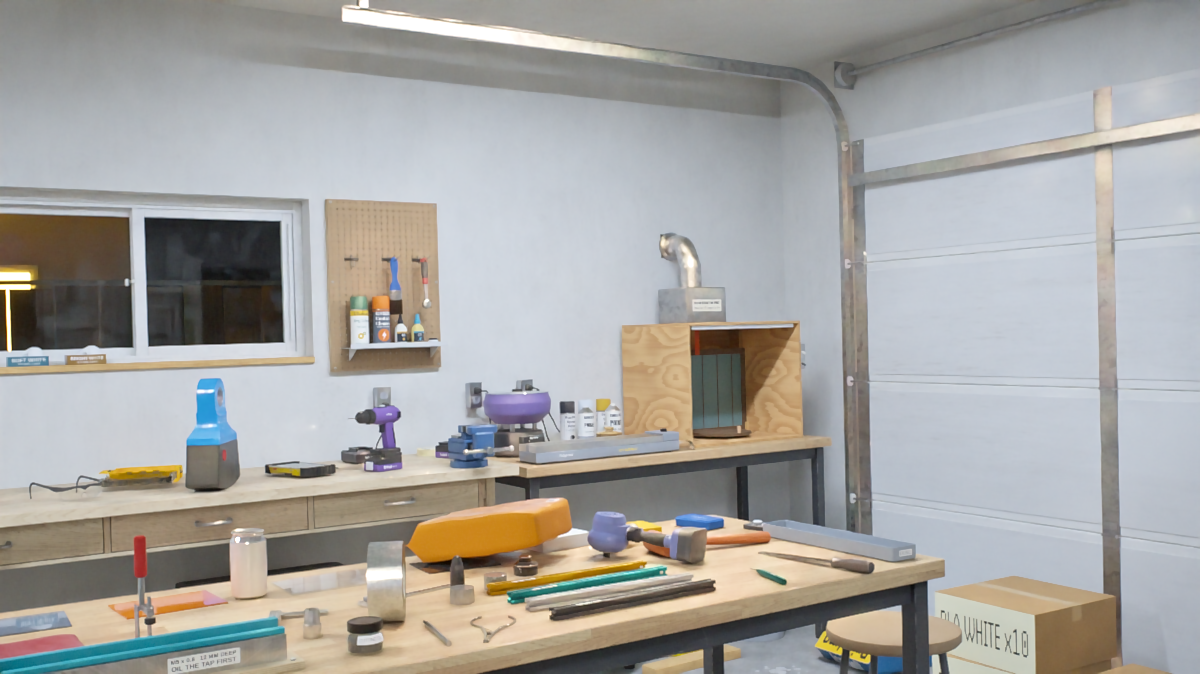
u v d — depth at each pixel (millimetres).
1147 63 3998
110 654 1559
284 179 4258
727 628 2059
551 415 4884
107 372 3920
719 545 2536
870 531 5097
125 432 3951
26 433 3783
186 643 1606
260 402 4206
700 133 5327
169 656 1586
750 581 2167
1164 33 3942
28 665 1526
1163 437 3931
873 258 5042
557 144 4904
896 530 4970
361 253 4395
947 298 4699
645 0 4242
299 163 4289
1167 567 3932
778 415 5082
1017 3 4408
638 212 5134
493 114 4736
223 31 4137
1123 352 4047
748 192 5485
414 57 4544
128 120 3959
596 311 5010
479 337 4698
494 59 4739
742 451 4660
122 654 1559
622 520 2420
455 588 2056
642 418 4917
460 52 4654
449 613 1979
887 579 2233
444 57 4615
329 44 4353
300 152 4291
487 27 4170
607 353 5041
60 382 3839
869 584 2206
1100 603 3806
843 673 2802
